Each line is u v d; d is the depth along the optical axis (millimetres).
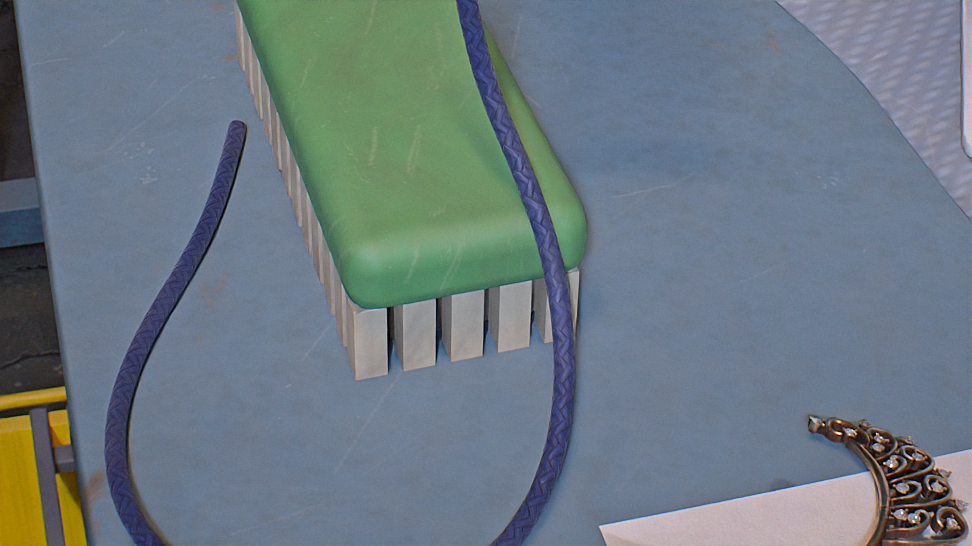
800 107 597
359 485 473
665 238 548
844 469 480
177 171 566
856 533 462
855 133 587
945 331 520
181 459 478
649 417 493
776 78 608
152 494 469
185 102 592
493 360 509
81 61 607
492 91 481
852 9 638
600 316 523
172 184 562
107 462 471
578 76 607
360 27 548
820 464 481
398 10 555
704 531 462
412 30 548
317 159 506
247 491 470
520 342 511
